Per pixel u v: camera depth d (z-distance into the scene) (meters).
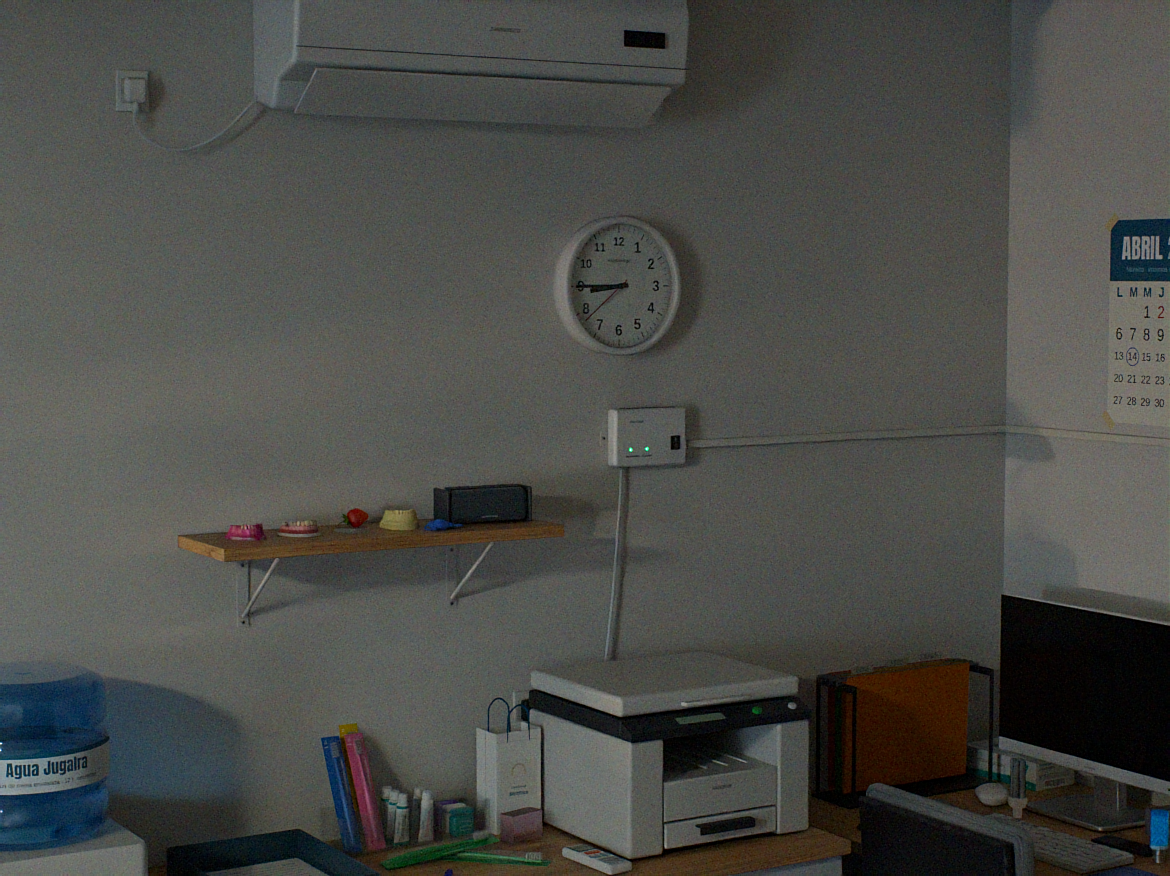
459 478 3.986
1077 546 4.515
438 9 3.680
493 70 3.758
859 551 4.498
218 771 3.772
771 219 4.322
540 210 4.039
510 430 4.037
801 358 4.385
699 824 3.799
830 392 4.430
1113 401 4.405
